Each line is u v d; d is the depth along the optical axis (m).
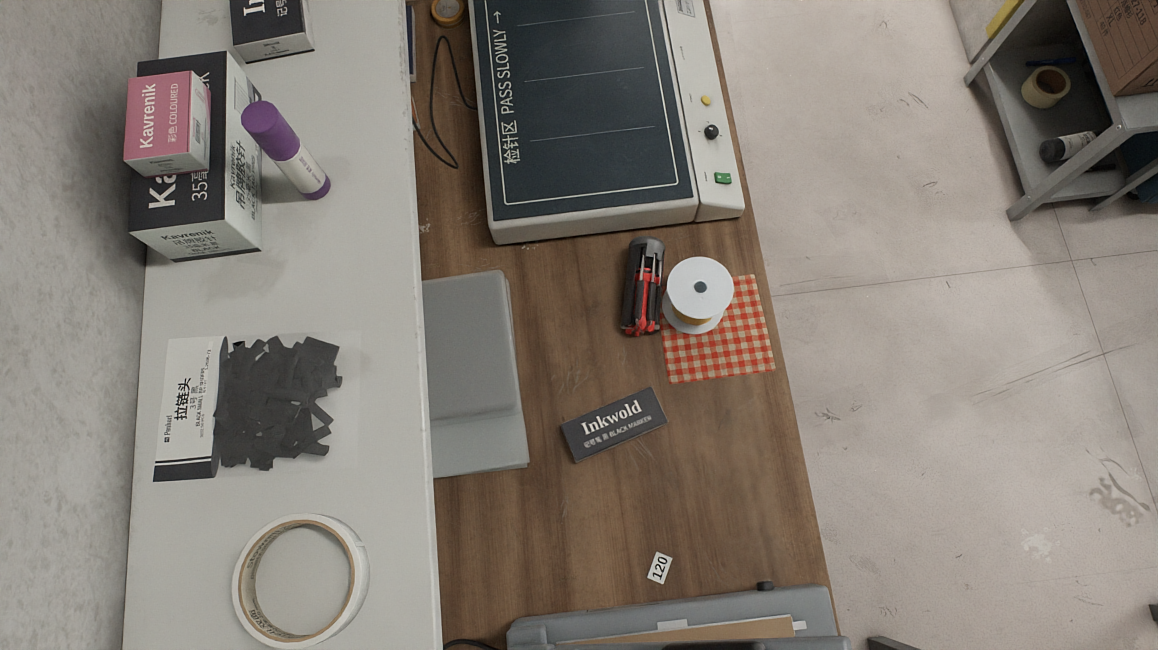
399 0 0.617
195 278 0.548
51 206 0.459
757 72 2.162
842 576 1.745
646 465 1.049
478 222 1.171
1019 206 1.942
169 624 0.477
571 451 1.045
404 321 0.532
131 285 0.533
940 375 1.878
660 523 1.024
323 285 0.543
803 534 1.013
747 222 1.154
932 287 1.948
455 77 1.252
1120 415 1.832
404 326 0.531
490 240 1.161
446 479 1.053
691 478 1.041
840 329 1.924
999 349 1.892
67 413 0.451
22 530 0.405
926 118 2.097
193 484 0.503
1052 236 1.978
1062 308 1.918
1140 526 1.753
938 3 2.210
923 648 1.693
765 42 2.192
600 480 1.045
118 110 0.544
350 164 0.572
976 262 1.964
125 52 0.562
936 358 1.891
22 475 0.409
